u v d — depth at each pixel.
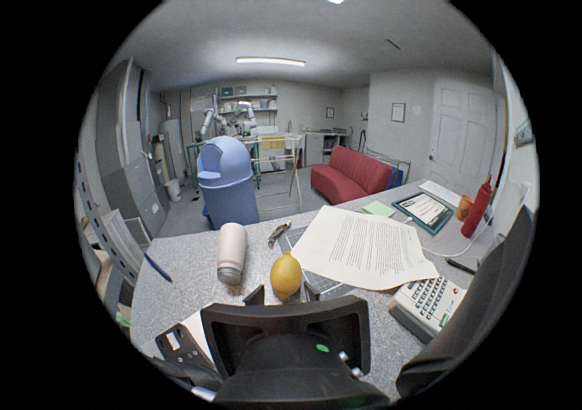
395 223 0.317
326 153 4.258
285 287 0.154
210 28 0.536
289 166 3.750
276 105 3.197
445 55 0.515
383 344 0.085
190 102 2.167
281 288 0.153
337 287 0.182
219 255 0.178
